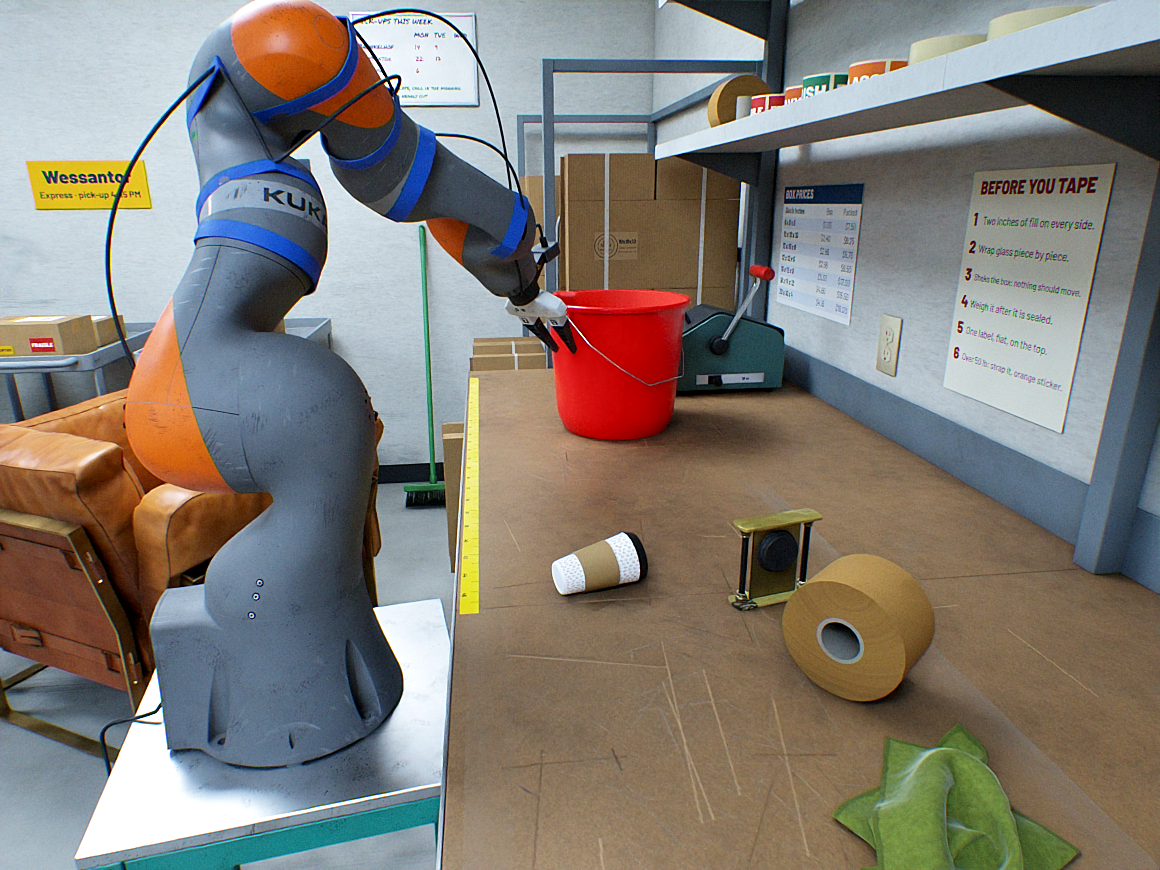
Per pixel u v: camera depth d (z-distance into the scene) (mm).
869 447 1427
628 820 575
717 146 1740
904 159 1398
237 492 771
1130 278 922
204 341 730
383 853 1618
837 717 687
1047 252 1052
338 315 3480
